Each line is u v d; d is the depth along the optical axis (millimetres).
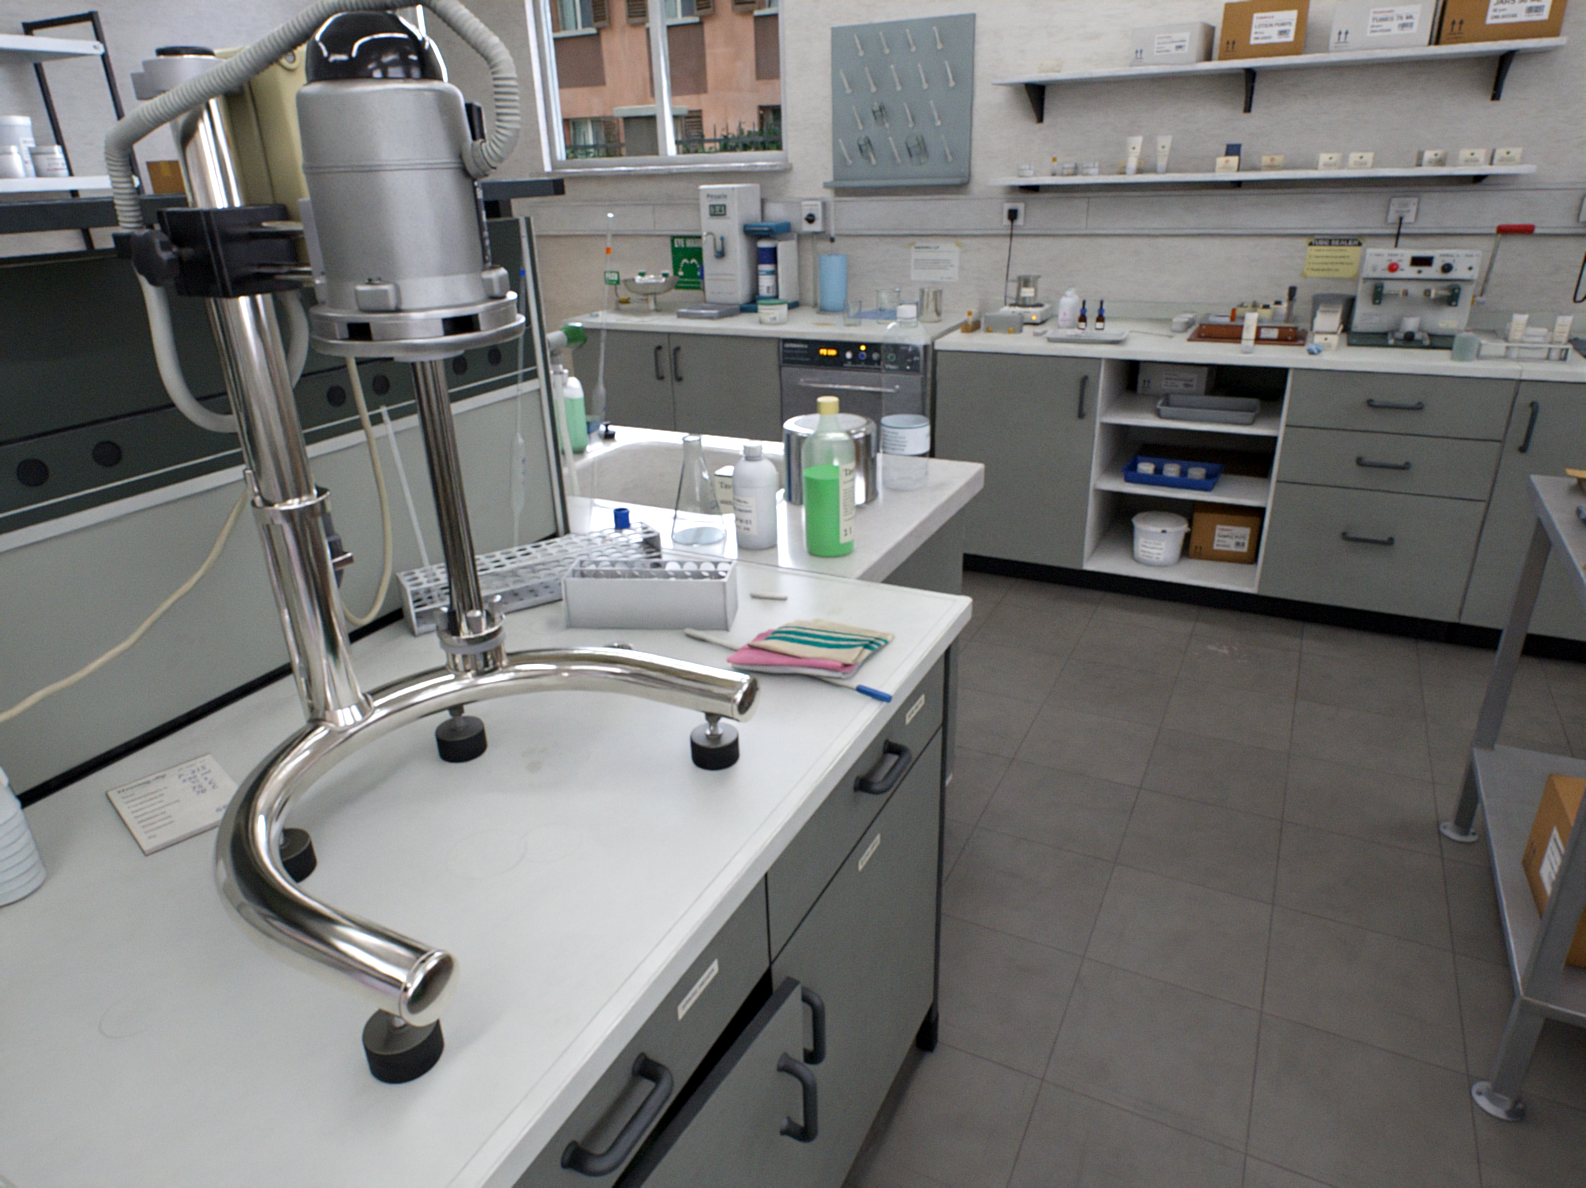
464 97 5037
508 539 1690
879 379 3857
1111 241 3903
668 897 910
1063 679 3127
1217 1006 1919
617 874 942
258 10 4350
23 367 1014
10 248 3672
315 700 1005
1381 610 3249
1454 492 3035
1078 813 2493
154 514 1157
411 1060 728
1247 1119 1695
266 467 907
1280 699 2970
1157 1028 1876
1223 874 2266
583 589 1424
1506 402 2894
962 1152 1656
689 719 1201
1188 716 2899
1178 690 3039
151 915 911
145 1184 666
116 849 1004
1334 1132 1667
